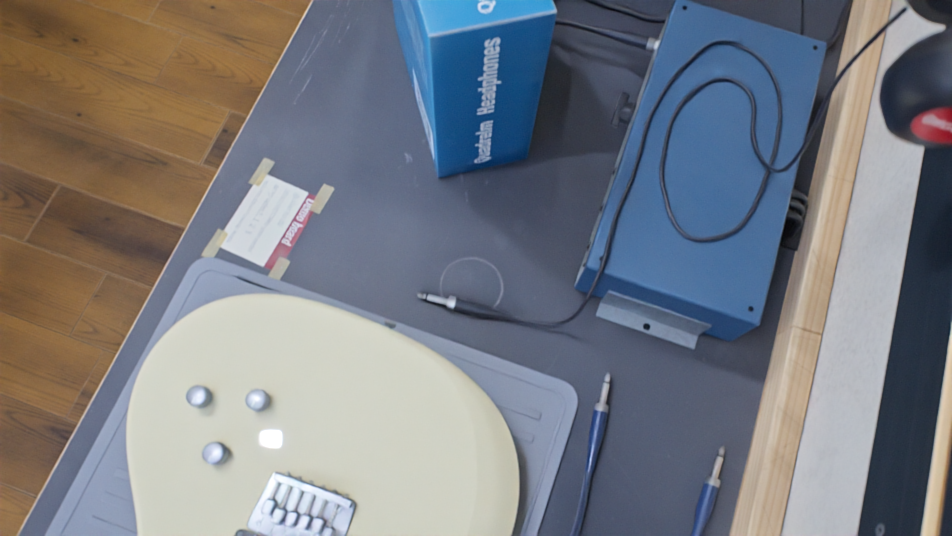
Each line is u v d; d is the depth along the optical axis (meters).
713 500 0.586
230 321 0.583
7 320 1.434
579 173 0.694
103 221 1.512
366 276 0.651
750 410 0.623
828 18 0.766
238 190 0.674
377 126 0.703
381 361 0.577
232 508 0.535
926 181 0.498
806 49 0.662
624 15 0.757
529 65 0.540
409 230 0.667
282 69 0.720
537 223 0.674
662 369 0.632
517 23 0.488
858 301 0.576
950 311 0.415
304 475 0.545
